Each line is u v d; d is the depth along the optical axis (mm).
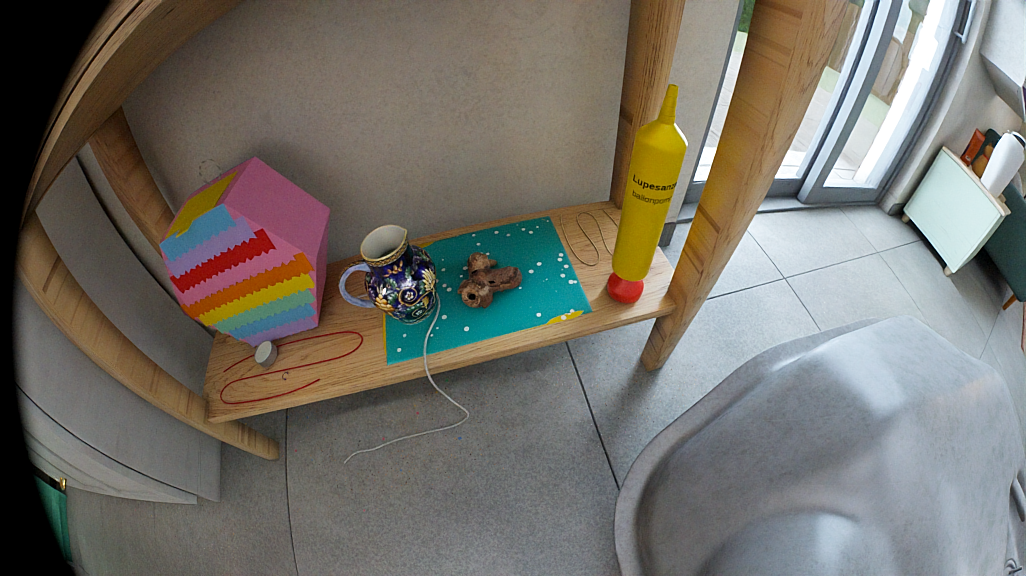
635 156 284
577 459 520
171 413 237
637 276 399
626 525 385
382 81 330
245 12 150
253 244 261
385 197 476
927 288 823
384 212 498
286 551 367
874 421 230
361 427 520
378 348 391
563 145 512
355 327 406
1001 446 151
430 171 472
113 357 128
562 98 441
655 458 404
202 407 294
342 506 437
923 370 244
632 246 361
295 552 370
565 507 476
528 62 379
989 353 668
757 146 234
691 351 640
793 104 201
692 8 346
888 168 914
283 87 265
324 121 335
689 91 476
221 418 309
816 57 162
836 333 401
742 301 717
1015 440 143
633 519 386
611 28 362
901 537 166
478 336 408
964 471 161
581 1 319
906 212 1023
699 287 405
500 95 409
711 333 665
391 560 401
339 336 396
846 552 184
